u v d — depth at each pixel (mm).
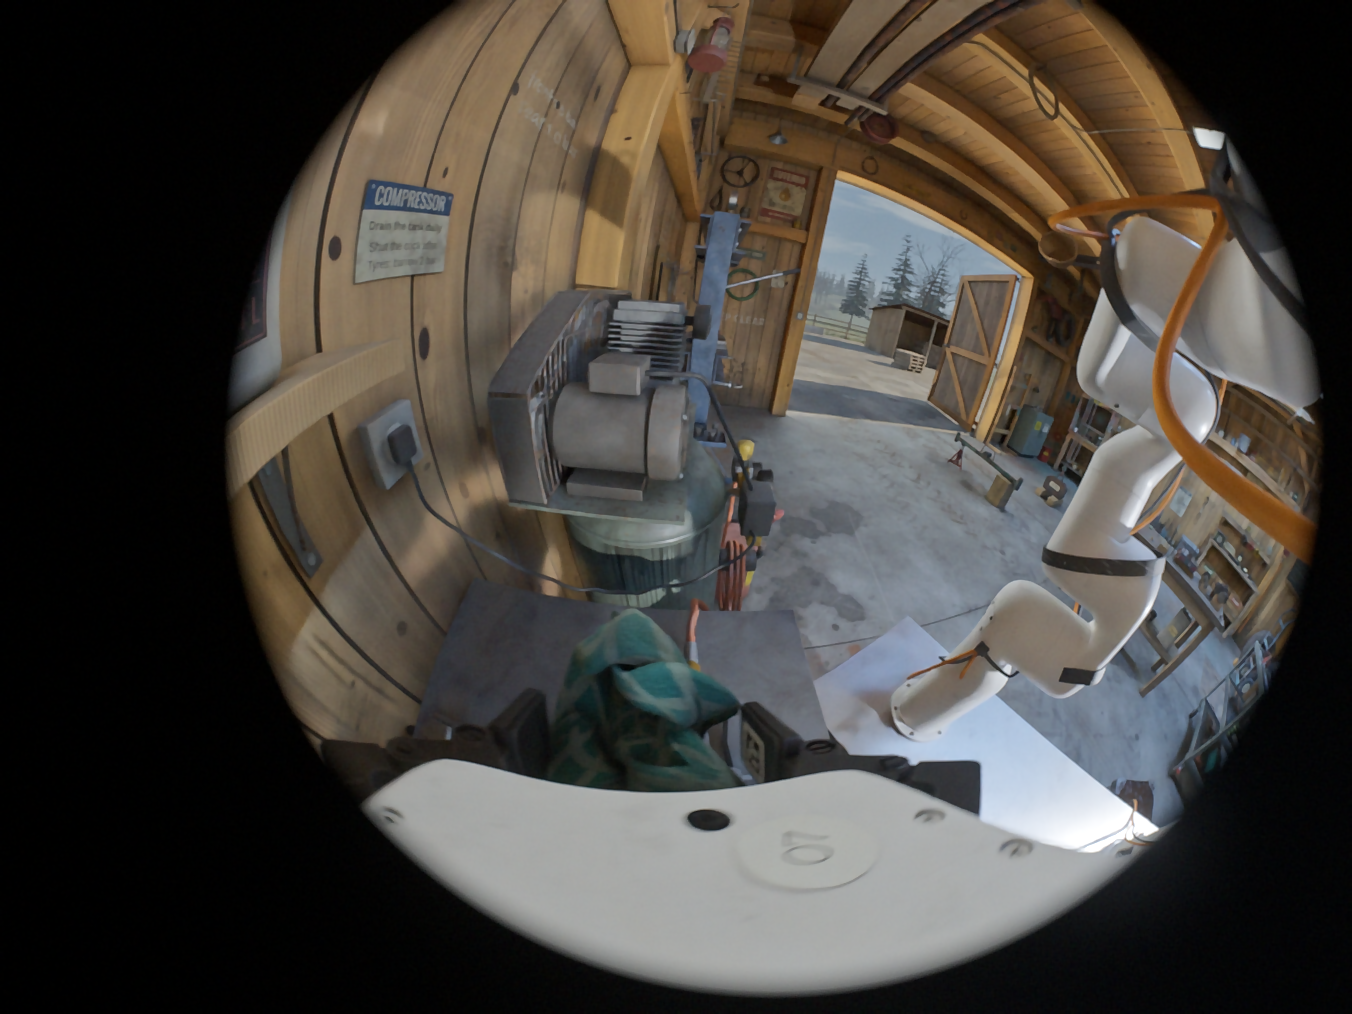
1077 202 1585
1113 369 154
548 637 321
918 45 542
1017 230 3160
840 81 1093
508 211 319
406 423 203
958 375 5703
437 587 261
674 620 418
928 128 1794
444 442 311
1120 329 119
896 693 395
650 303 569
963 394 5488
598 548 529
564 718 74
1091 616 1383
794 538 1941
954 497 2819
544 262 520
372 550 142
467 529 369
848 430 3911
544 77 169
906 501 2595
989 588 1706
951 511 2565
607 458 420
